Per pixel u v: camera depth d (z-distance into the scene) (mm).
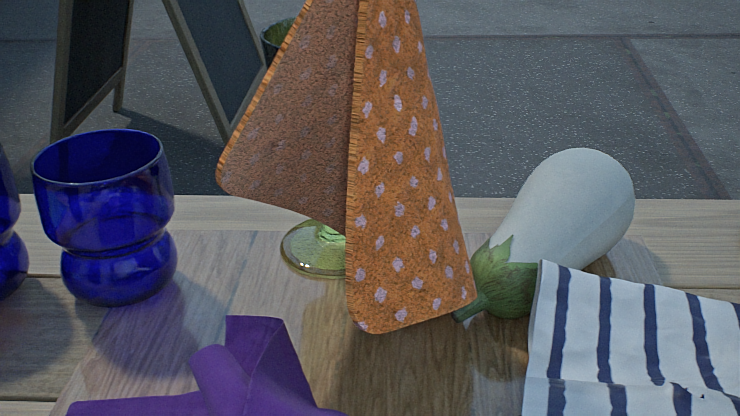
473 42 3424
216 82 2311
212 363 434
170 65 3292
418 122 425
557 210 530
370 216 404
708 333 479
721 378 447
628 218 560
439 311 446
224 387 412
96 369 502
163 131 2728
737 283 560
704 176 2336
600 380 459
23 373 502
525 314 517
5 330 540
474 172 2401
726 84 2934
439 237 447
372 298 412
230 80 2427
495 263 506
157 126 2765
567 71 3096
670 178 2332
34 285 584
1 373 503
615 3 3852
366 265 407
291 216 658
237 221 654
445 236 452
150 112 2874
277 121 446
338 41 442
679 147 2503
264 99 428
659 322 489
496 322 530
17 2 4197
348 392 477
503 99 2877
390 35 396
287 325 534
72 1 2168
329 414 425
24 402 480
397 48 403
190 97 2985
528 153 2499
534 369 465
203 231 641
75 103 2428
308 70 441
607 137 2581
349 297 403
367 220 403
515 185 2324
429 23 3671
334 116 477
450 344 512
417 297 434
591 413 380
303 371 495
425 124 432
